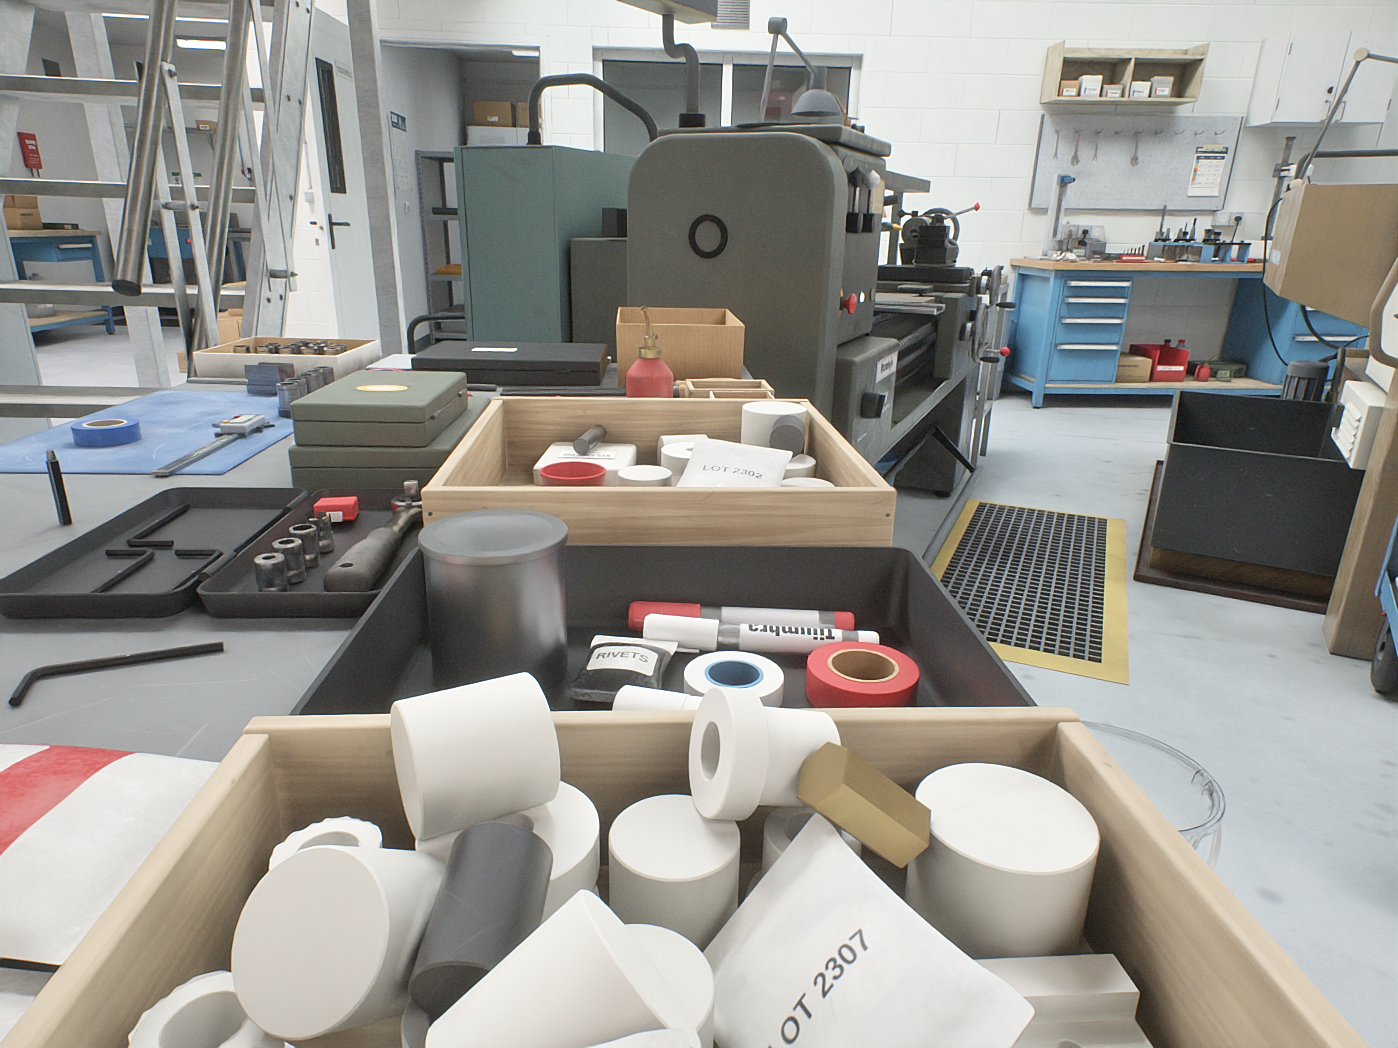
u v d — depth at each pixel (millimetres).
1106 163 5876
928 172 5866
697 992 244
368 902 232
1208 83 5782
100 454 942
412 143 7434
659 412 891
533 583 462
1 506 780
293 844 301
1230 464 2819
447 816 279
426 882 255
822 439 789
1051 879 283
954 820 306
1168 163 5896
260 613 573
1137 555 3132
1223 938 250
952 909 298
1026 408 5764
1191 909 263
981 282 3017
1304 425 3633
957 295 2897
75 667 506
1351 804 1851
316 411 809
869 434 1964
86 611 566
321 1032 223
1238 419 3732
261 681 501
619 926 227
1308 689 2304
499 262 2006
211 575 590
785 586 571
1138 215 6022
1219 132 5851
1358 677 2374
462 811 281
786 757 304
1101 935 314
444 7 5434
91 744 440
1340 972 1436
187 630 559
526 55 8746
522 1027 192
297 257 5849
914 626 544
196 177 9593
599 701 461
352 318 5170
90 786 348
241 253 9781
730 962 273
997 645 2465
